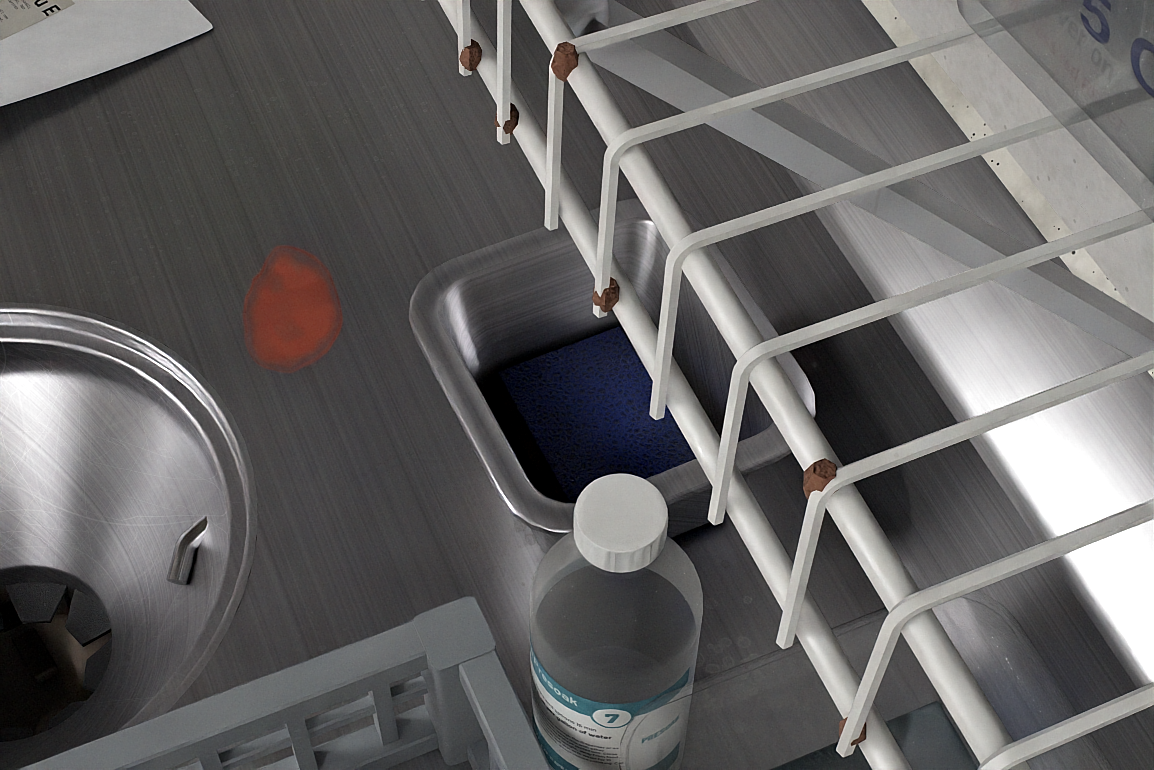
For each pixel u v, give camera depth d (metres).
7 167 1.058
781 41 0.886
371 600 0.884
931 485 0.827
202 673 0.860
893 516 0.883
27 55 1.114
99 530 1.023
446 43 1.124
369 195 1.046
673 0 0.939
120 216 1.035
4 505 1.030
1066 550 0.259
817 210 0.850
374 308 0.995
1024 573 0.765
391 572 0.894
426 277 0.880
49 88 1.088
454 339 0.891
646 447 0.899
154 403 0.996
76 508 1.027
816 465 0.266
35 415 1.020
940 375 0.786
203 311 0.993
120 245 1.022
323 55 1.117
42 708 1.100
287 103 1.091
